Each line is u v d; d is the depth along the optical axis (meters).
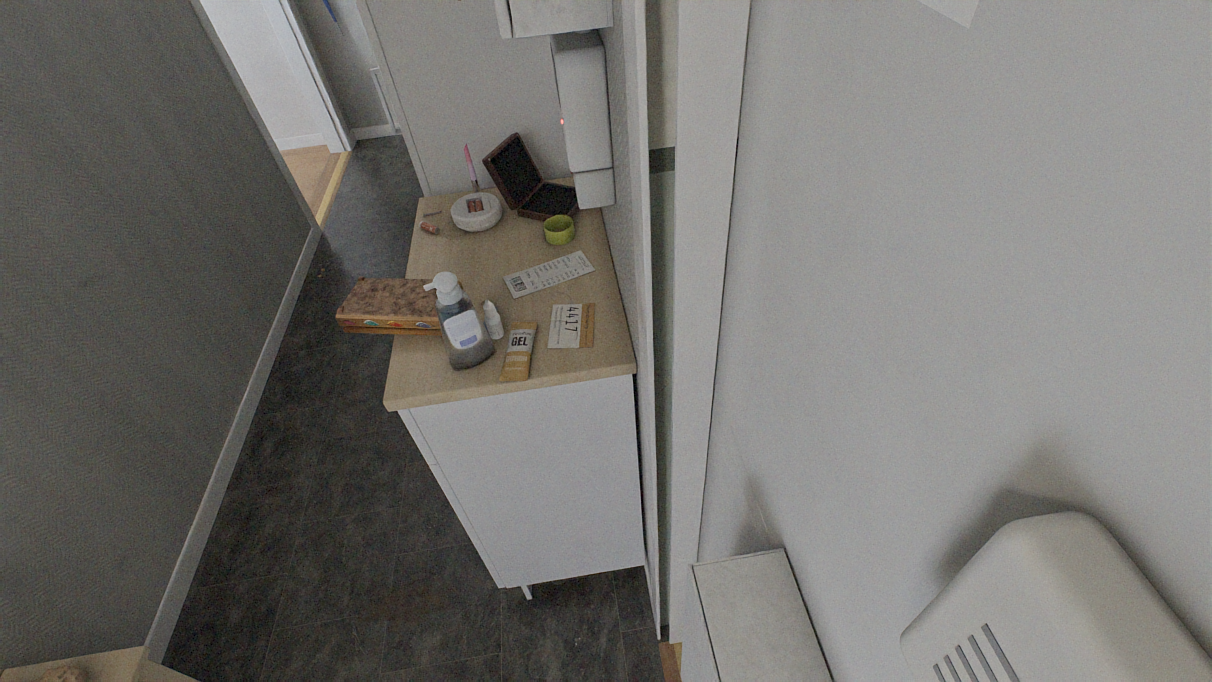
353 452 1.892
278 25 2.919
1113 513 0.170
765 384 0.489
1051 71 0.168
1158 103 0.140
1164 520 0.154
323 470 1.851
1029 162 0.181
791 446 0.447
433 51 1.109
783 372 0.439
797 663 0.438
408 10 1.054
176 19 1.951
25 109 1.338
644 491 1.185
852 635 0.382
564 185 1.233
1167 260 0.143
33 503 1.217
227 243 2.048
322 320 2.369
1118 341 0.160
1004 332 0.203
